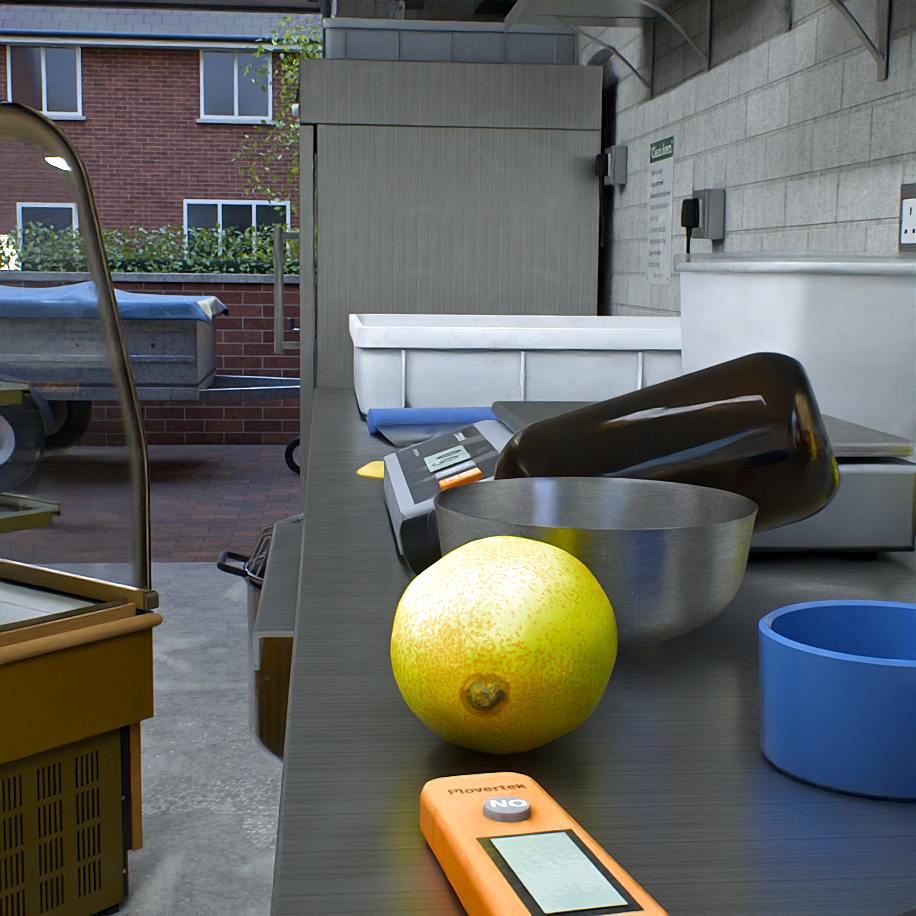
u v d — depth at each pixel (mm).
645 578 569
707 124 2630
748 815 437
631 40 3282
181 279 8334
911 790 447
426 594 472
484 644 451
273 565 1031
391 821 429
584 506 698
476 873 355
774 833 423
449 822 386
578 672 461
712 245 2596
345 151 3391
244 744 3214
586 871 352
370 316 1884
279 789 2942
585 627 467
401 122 3394
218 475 7277
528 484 693
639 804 445
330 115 3377
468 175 3425
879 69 1799
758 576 777
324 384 3456
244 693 3595
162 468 7499
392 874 391
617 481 696
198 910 2388
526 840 371
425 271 3444
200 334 6940
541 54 3460
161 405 8440
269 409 8502
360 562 801
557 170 3443
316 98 3369
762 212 2300
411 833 420
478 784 413
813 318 1136
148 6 5509
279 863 398
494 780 416
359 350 1565
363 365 1516
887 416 1155
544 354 1524
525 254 3462
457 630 455
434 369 1515
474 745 469
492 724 454
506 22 3105
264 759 3119
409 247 3433
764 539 806
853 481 807
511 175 3434
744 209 2398
